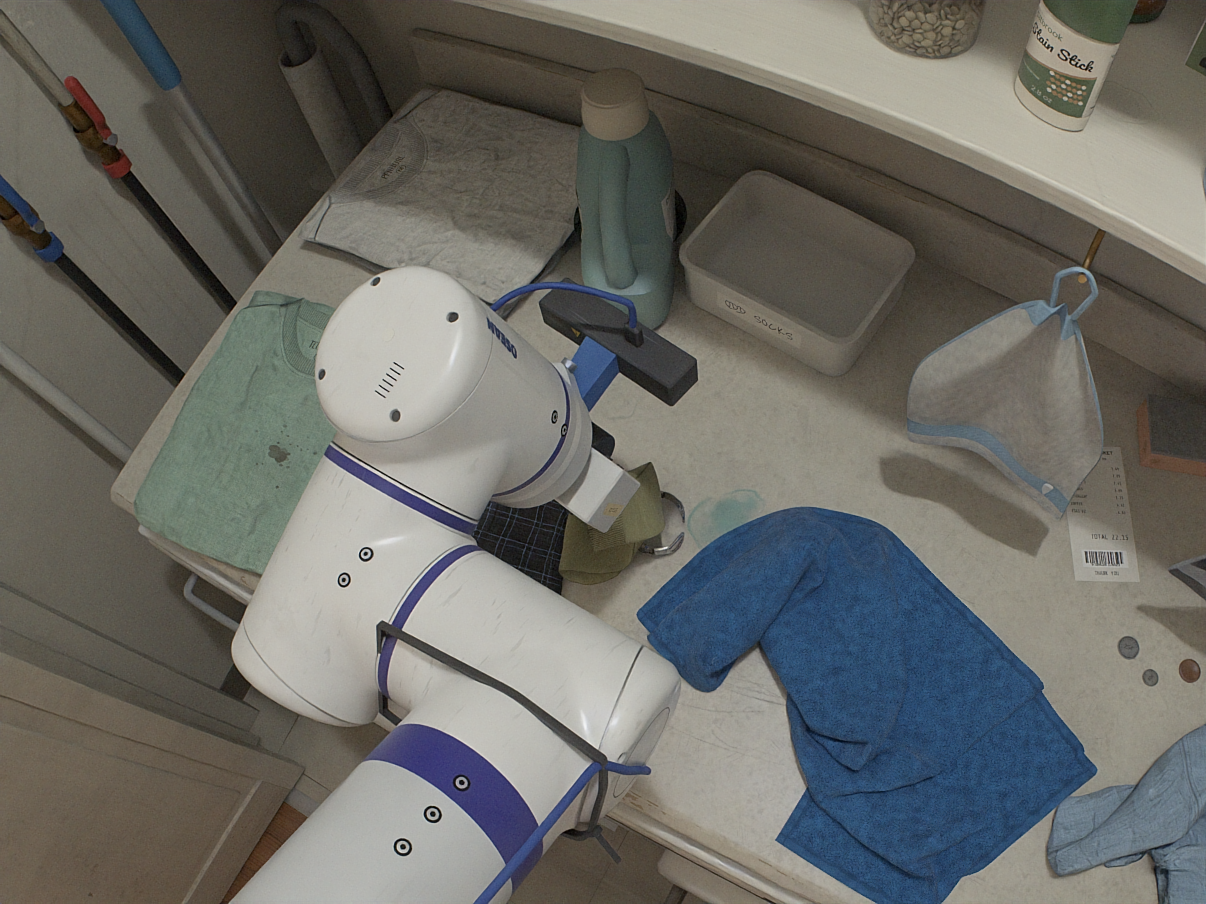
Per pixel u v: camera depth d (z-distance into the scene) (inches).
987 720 34.39
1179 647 35.76
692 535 36.87
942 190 36.40
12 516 41.32
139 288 42.59
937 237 38.21
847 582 34.86
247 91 41.80
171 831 56.36
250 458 37.33
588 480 26.03
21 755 39.70
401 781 16.46
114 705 44.97
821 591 35.49
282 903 14.46
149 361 46.06
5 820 40.42
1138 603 36.20
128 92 35.22
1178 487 37.42
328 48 44.24
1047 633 35.92
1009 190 34.46
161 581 55.99
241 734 67.41
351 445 19.43
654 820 36.48
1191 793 32.11
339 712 20.51
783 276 39.65
